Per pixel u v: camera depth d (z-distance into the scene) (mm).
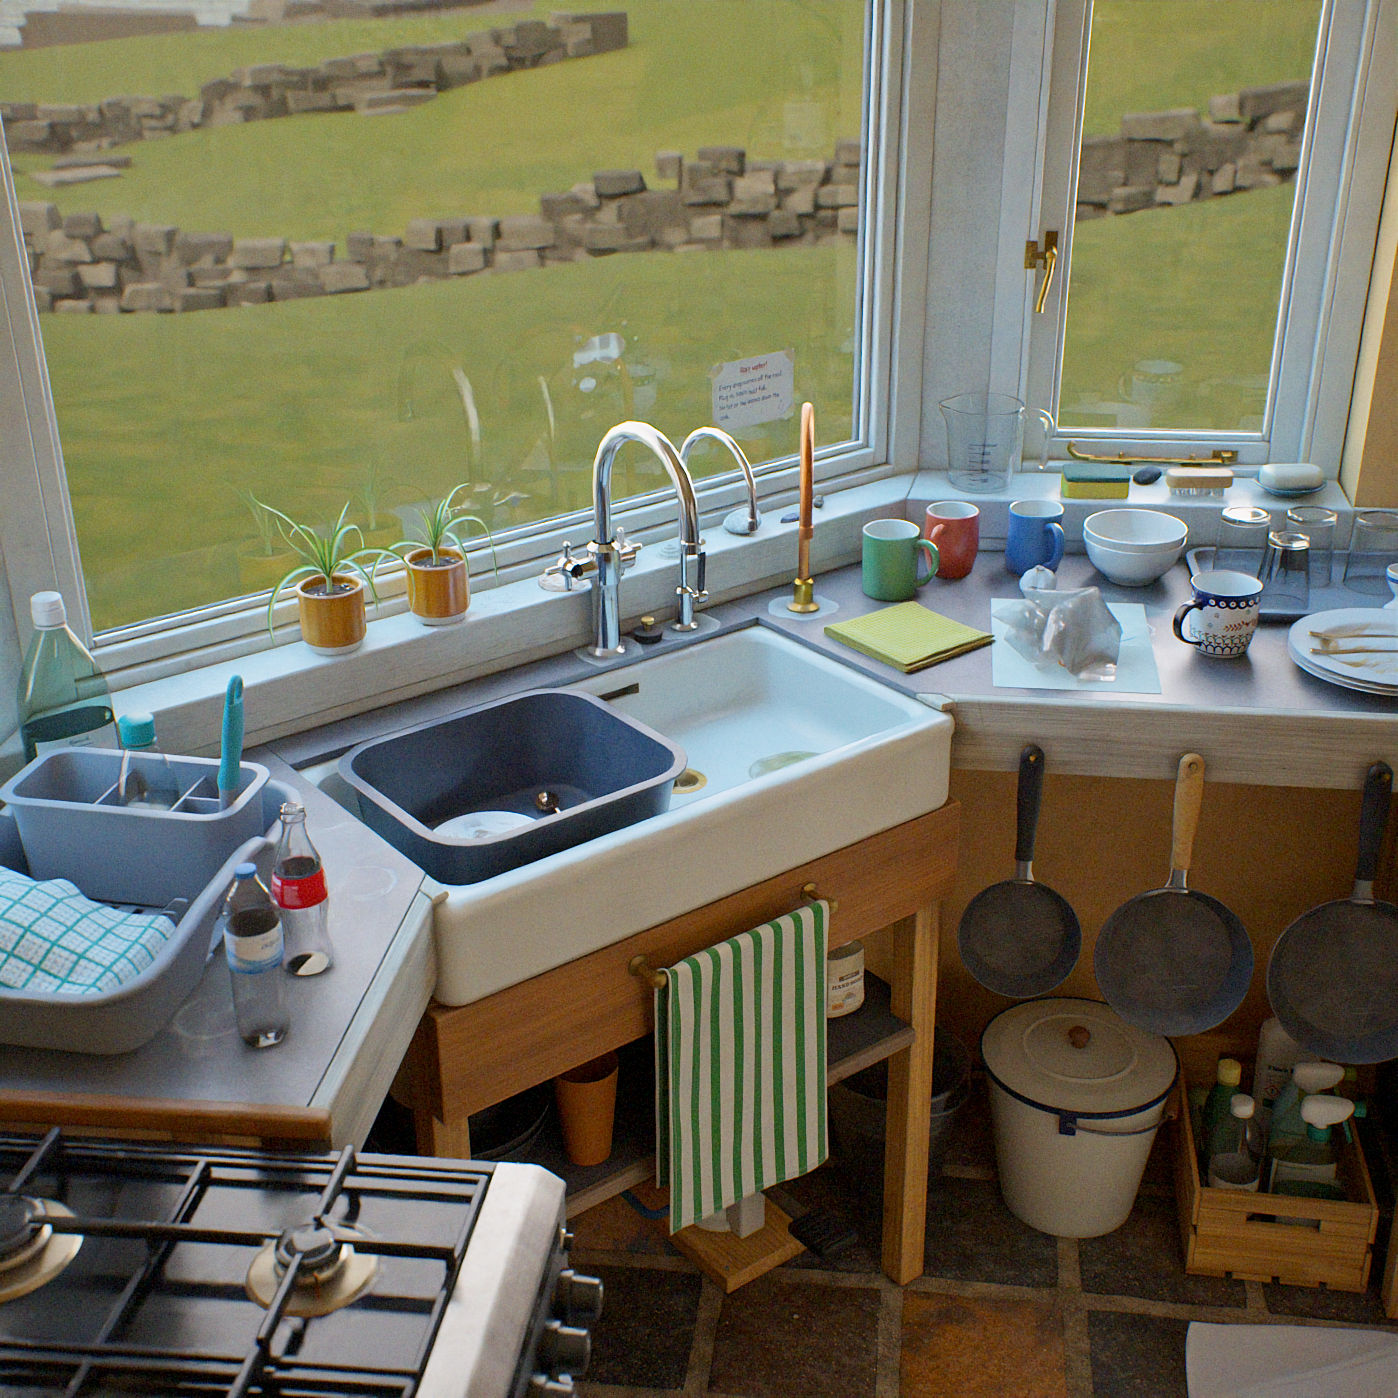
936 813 2437
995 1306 2769
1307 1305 2775
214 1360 1425
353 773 2205
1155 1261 2853
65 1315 1485
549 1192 1604
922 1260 2816
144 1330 1469
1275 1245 2785
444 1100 2078
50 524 2154
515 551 2560
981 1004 3241
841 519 2781
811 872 2325
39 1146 1612
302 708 2321
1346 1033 2488
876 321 2833
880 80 2693
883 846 2394
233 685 1826
